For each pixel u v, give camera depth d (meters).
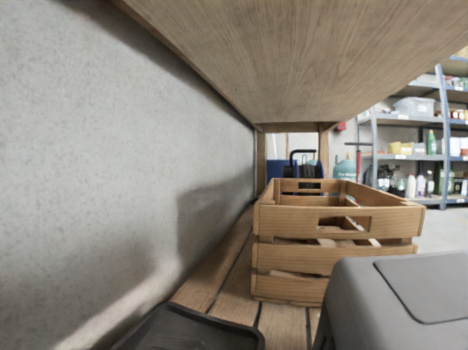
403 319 0.056
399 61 0.198
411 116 1.055
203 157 0.500
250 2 0.145
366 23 0.144
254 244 0.265
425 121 1.102
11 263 0.080
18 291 0.078
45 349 0.079
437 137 1.213
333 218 0.562
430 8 0.086
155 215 0.302
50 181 0.129
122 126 0.228
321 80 0.333
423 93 1.150
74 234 0.152
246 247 0.492
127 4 0.137
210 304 0.264
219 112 0.614
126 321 0.197
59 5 0.101
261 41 0.220
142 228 0.267
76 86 0.150
